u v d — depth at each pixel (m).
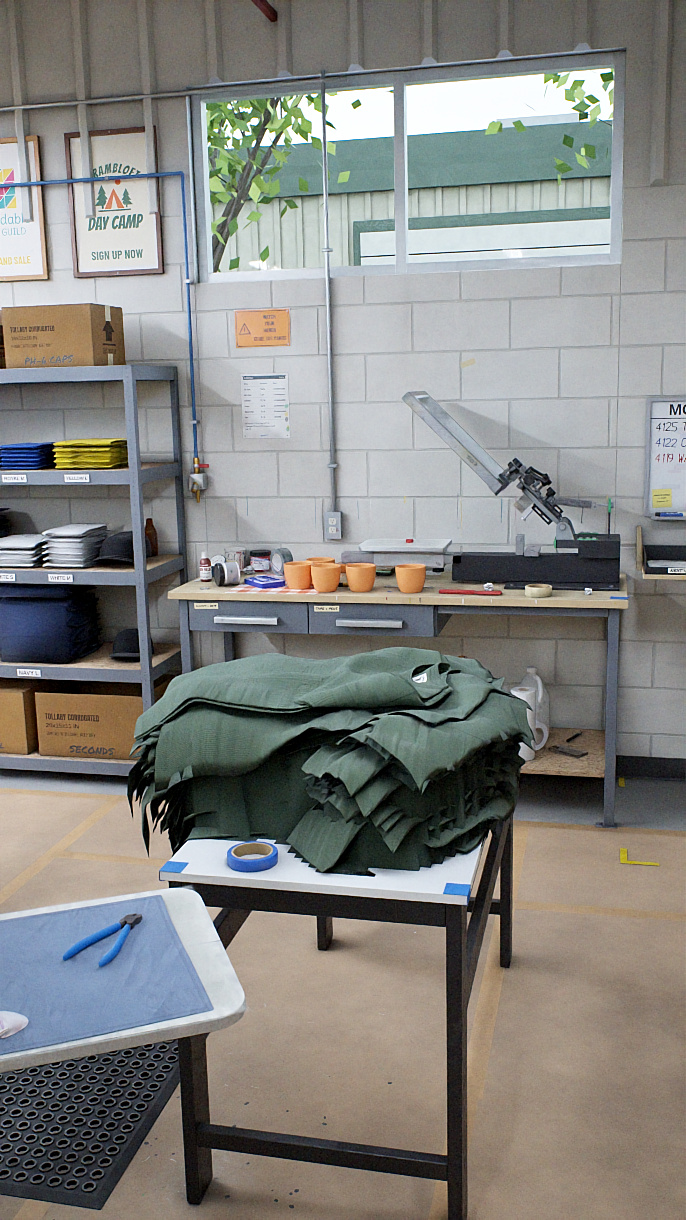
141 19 4.683
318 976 3.283
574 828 4.325
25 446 4.702
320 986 3.228
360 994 3.180
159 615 5.219
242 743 2.337
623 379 4.545
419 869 2.195
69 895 3.853
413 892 2.102
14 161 4.942
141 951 1.610
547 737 4.597
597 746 4.605
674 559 4.526
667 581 4.661
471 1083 2.762
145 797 2.474
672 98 4.306
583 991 3.168
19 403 5.171
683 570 4.208
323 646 5.064
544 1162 2.476
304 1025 3.032
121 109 4.799
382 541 4.656
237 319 4.858
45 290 5.035
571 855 4.081
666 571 4.224
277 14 4.557
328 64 4.570
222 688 2.420
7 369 4.614
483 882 2.649
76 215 4.925
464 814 2.286
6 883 3.960
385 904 2.135
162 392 5.003
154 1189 2.422
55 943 1.640
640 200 4.400
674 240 4.400
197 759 2.346
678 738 4.778
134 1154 2.532
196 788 2.413
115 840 4.318
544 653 4.839
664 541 4.633
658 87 4.288
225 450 4.989
